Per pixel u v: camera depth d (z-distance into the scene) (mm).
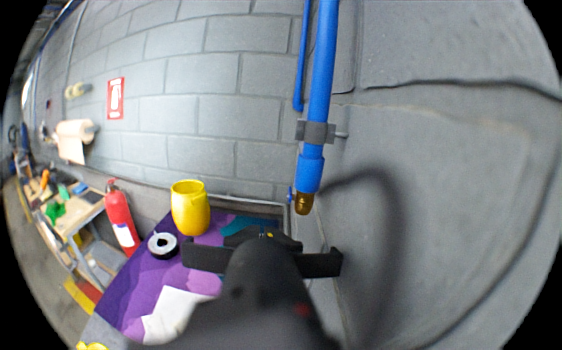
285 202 915
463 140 52
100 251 950
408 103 99
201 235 683
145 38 623
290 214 826
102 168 859
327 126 193
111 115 745
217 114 775
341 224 193
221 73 717
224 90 742
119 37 590
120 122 766
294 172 849
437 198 66
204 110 768
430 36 63
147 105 746
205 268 133
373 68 143
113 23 539
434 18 54
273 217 895
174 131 795
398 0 82
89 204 721
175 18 607
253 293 51
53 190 569
